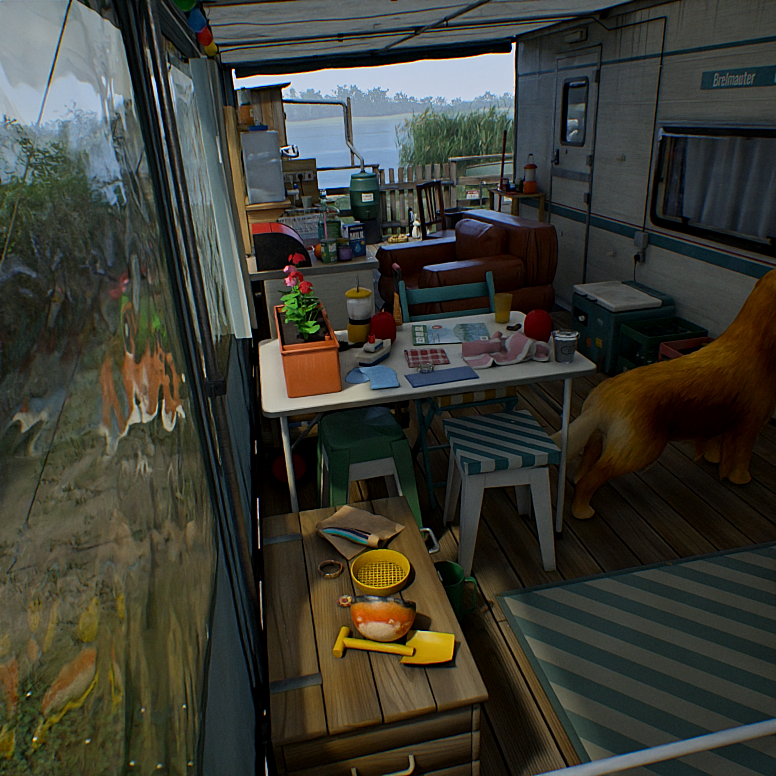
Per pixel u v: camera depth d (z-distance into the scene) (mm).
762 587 2116
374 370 2125
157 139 1174
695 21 3336
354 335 2393
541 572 2248
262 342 2471
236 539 1464
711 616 2012
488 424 2292
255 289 5863
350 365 2198
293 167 4887
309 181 4948
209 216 14702
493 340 2190
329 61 5202
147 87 1138
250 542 2170
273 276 3010
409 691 1296
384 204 7999
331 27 3163
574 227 4890
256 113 6472
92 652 2675
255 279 2999
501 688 1813
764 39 2914
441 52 5333
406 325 2565
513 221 4162
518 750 1638
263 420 2721
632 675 1825
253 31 3082
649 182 3898
